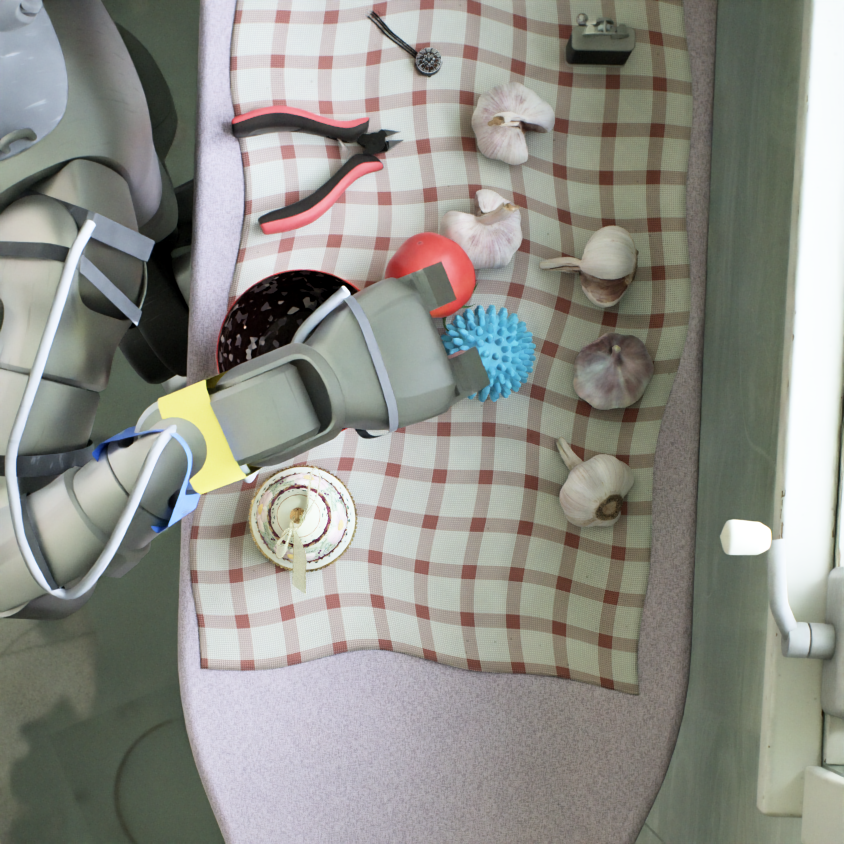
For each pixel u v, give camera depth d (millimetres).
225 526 1212
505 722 1218
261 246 1209
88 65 982
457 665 1215
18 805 2094
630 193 1212
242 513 1212
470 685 1217
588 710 1219
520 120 1167
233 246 1210
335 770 1217
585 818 1220
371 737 1217
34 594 962
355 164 1194
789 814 1001
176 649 2093
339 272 1210
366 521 1213
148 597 2091
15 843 2095
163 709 2094
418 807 1219
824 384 996
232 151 1209
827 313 995
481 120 1177
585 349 1184
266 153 1208
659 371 1214
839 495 998
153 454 916
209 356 1211
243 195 1209
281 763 1217
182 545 1219
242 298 1148
